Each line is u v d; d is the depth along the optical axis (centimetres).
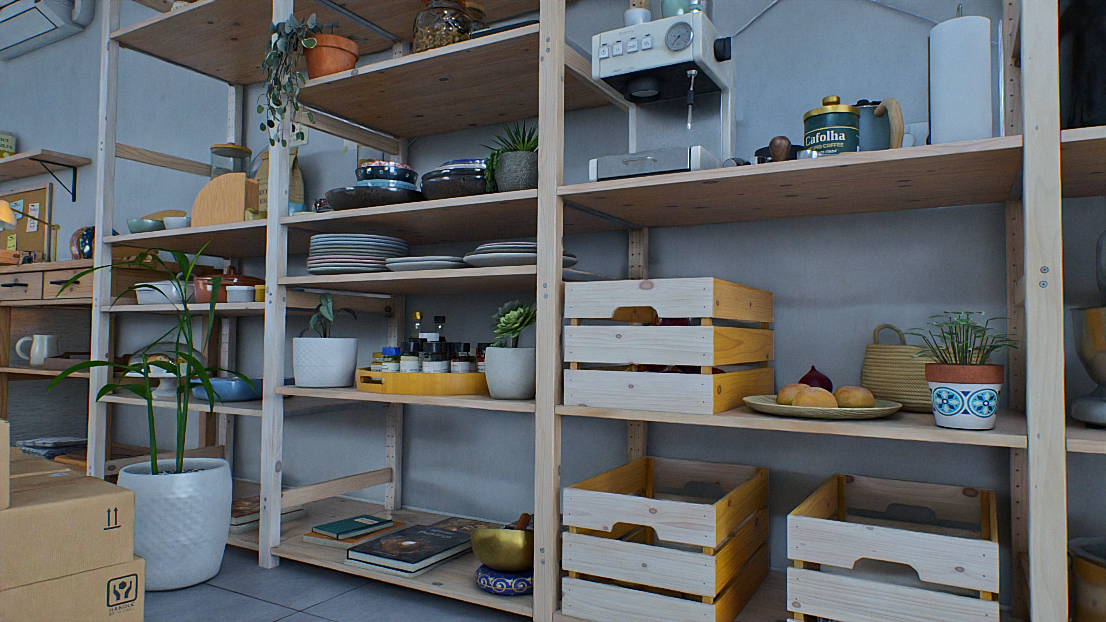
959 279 153.5
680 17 139.1
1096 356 113.4
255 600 161.6
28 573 92.2
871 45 164.1
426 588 158.0
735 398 140.2
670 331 132.3
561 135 147.4
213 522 171.9
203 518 169.5
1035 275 103.9
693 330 130.0
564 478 199.9
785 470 170.1
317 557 175.8
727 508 135.3
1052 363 102.5
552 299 144.4
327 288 201.4
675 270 185.8
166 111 302.2
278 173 187.6
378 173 178.8
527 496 205.7
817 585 119.1
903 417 127.1
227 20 217.4
